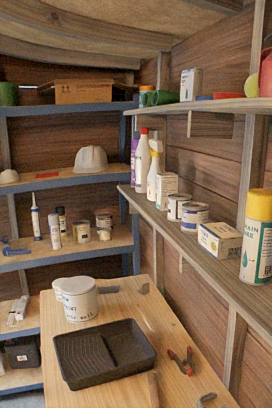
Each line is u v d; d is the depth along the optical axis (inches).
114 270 95.36
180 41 43.90
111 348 49.56
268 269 25.50
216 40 34.52
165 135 54.88
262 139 29.93
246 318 22.48
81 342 47.65
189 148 46.98
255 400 41.57
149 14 33.13
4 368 79.53
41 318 54.76
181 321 62.91
